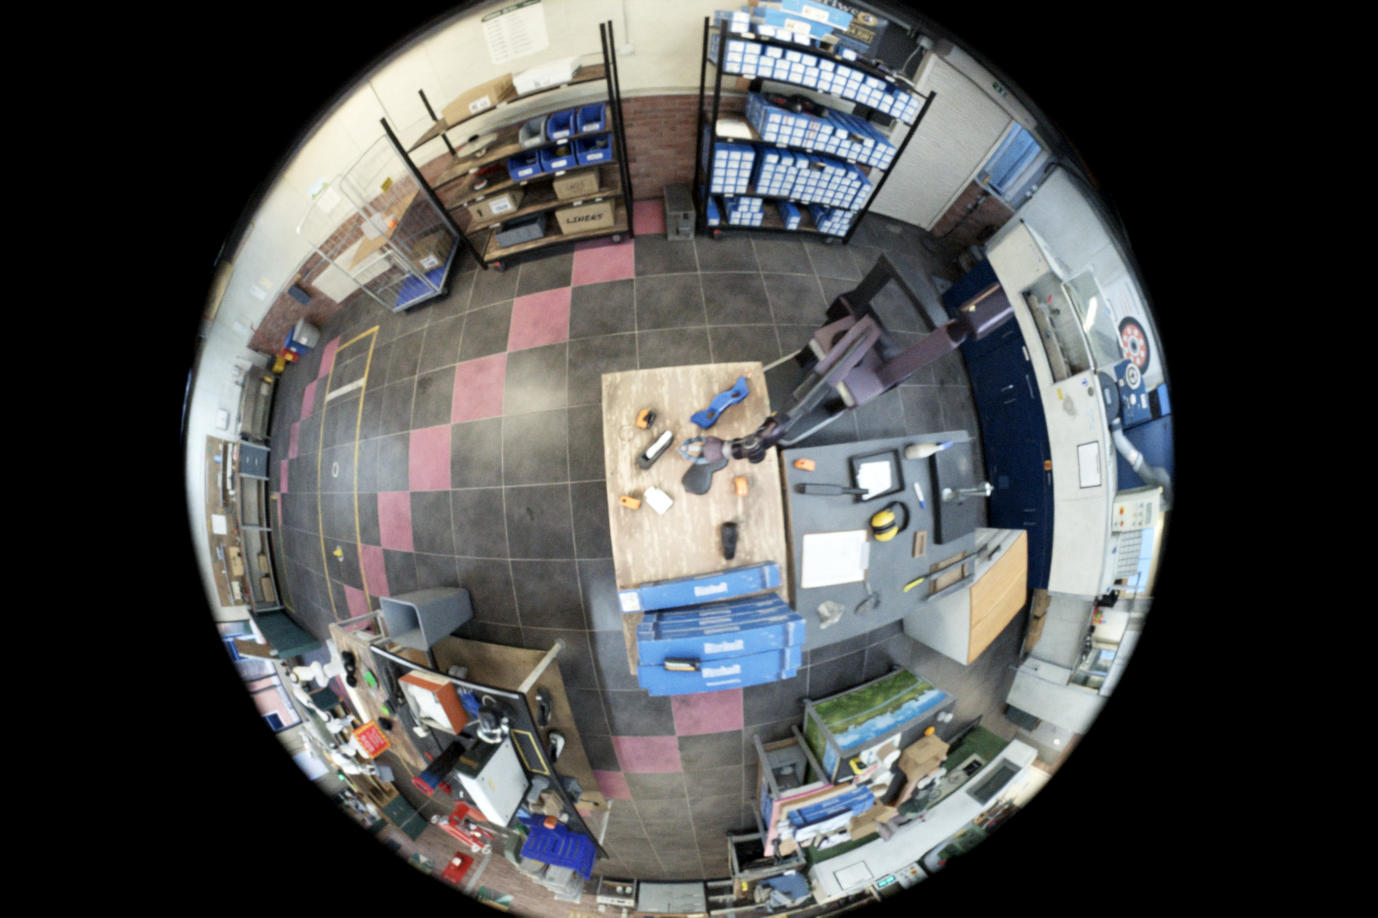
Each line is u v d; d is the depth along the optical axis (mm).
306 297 1506
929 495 1146
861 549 1103
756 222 2031
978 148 891
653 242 2228
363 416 1975
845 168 1398
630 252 2209
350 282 1846
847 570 1093
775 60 625
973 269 1635
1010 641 1665
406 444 1944
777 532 1130
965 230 2094
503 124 1158
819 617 1066
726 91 1202
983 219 1764
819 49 462
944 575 1074
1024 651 1440
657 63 973
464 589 1767
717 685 829
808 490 1080
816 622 1063
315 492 1829
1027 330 1220
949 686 1637
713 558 1113
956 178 1462
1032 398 1321
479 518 1877
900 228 2395
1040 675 1064
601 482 1933
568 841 675
